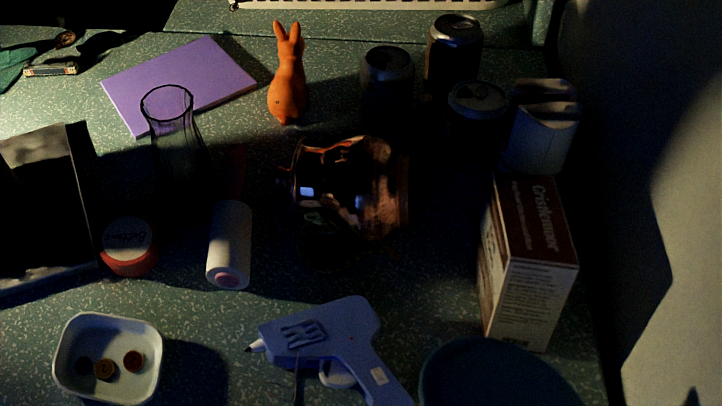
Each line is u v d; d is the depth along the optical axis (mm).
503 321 561
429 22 982
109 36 1164
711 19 430
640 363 506
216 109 969
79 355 708
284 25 1087
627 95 582
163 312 723
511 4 959
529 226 520
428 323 625
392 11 1030
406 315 638
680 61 474
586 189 686
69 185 910
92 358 700
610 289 589
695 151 440
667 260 472
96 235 842
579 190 712
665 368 460
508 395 438
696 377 413
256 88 980
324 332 622
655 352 479
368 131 845
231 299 710
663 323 470
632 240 544
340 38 1019
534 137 584
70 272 795
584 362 557
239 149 843
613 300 578
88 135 1009
